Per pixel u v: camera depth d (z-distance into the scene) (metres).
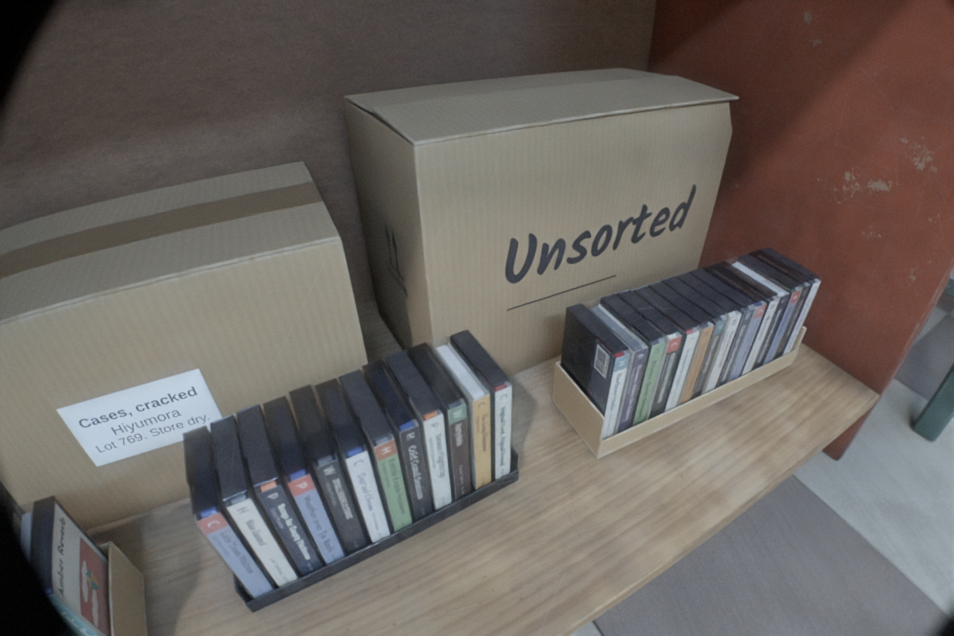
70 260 0.290
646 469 0.402
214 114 0.411
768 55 0.481
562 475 0.397
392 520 0.334
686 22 0.557
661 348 0.375
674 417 0.438
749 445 0.422
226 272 0.293
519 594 0.317
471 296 0.404
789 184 0.506
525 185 0.376
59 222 0.342
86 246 0.306
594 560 0.337
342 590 0.315
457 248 0.371
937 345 0.722
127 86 0.363
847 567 0.433
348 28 0.433
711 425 0.442
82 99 0.347
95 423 0.295
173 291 0.282
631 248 0.491
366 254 0.565
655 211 0.482
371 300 0.601
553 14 0.528
